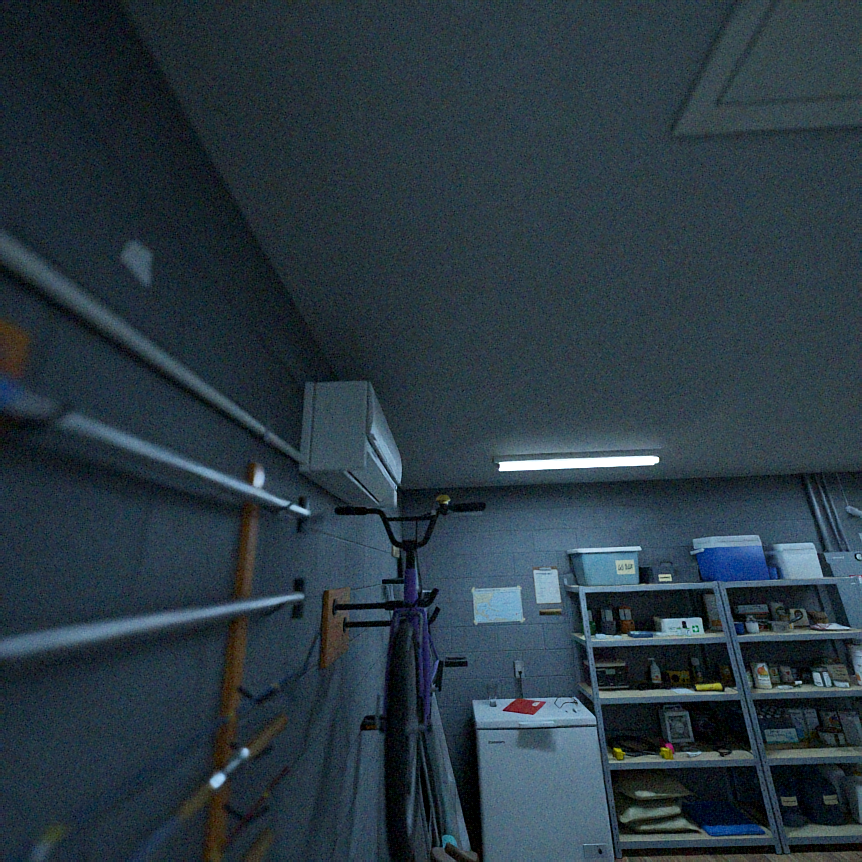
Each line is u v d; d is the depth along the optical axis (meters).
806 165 0.874
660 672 3.533
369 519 2.323
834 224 1.032
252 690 0.888
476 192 0.909
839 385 2.002
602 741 3.000
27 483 0.428
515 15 0.620
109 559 0.527
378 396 1.935
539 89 0.718
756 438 2.825
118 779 0.527
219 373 0.809
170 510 0.648
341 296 1.232
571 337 1.497
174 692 0.640
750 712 3.032
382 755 2.419
